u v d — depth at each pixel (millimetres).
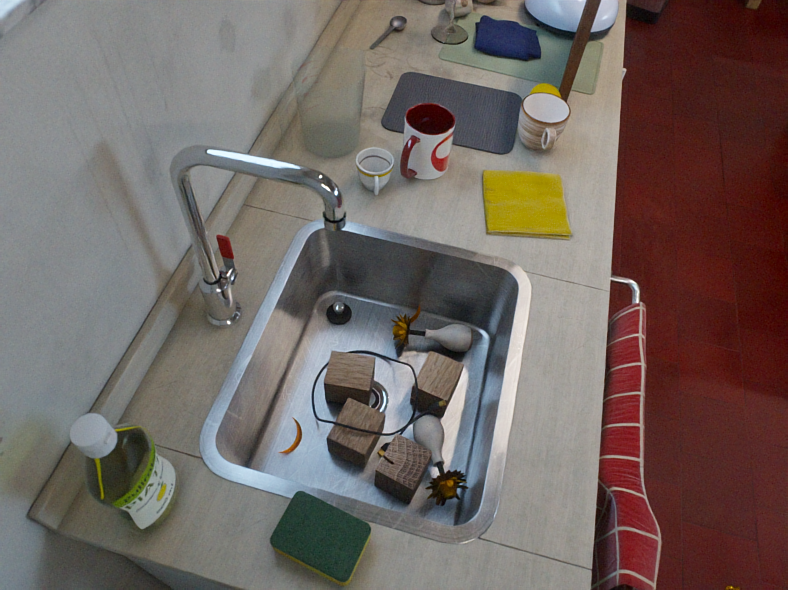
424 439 861
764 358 1905
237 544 659
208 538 660
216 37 767
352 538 639
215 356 793
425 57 1220
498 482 714
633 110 2623
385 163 985
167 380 769
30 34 474
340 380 883
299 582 640
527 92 1170
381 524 679
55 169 540
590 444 750
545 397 785
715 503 1622
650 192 2324
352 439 837
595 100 1167
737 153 2493
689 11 3157
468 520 743
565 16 1243
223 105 833
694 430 1745
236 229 924
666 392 1814
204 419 741
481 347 1005
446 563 659
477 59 1223
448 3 1273
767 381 1856
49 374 602
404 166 956
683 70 2829
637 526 690
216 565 645
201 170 816
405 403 937
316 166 1015
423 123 1010
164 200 740
